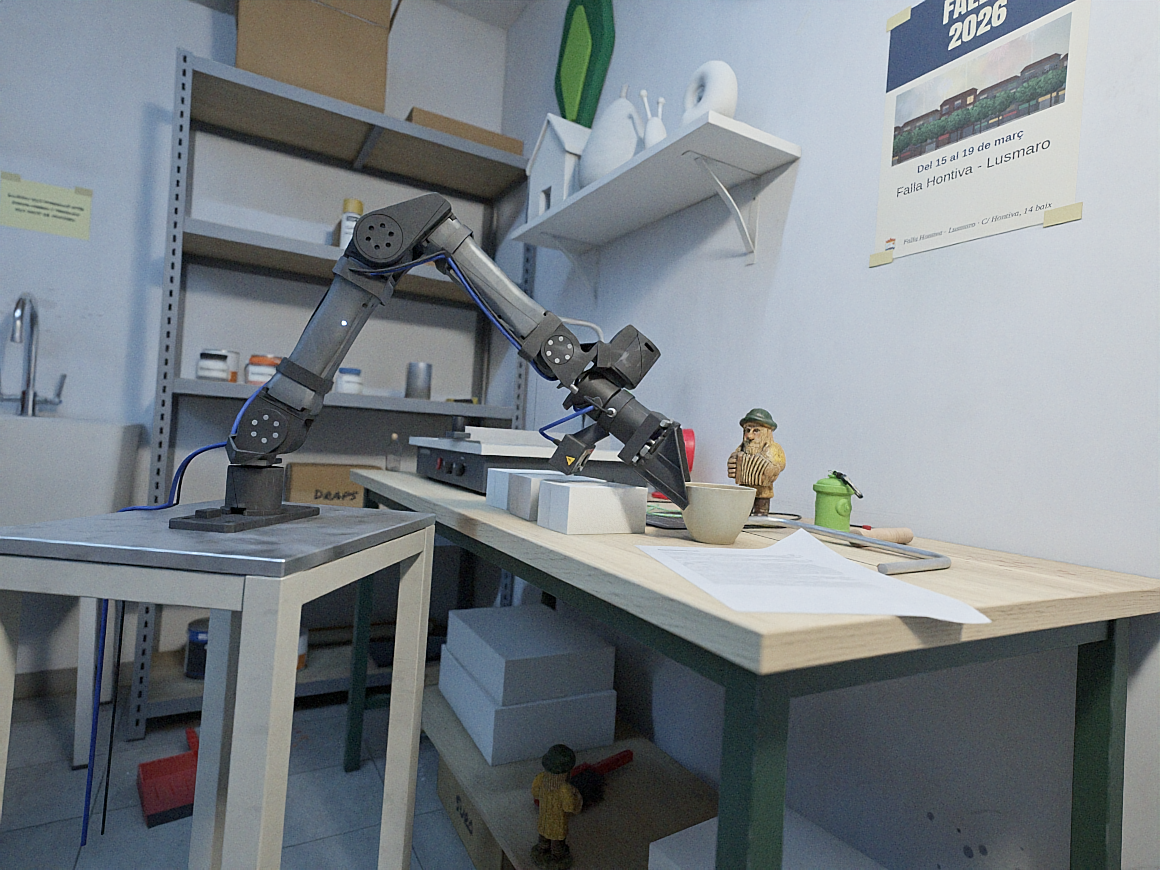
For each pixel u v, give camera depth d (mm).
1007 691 910
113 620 2000
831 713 1154
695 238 1568
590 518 814
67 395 2057
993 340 954
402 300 2561
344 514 894
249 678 581
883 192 1126
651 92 1775
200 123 2211
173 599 593
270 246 1923
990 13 991
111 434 1626
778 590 556
